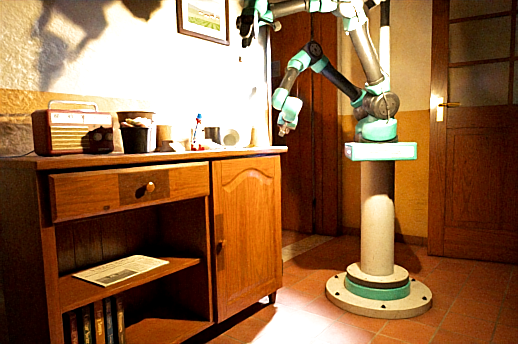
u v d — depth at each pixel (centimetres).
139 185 123.7
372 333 164.0
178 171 136.4
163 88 176.0
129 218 161.5
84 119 125.9
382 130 170.0
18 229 112.1
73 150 123.0
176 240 165.9
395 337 160.3
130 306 163.8
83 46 145.6
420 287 200.8
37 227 103.3
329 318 178.7
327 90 317.6
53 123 117.1
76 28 143.1
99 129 130.8
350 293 195.5
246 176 167.3
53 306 105.8
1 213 119.9
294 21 325.8
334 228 326.0
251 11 132.1
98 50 150.4
